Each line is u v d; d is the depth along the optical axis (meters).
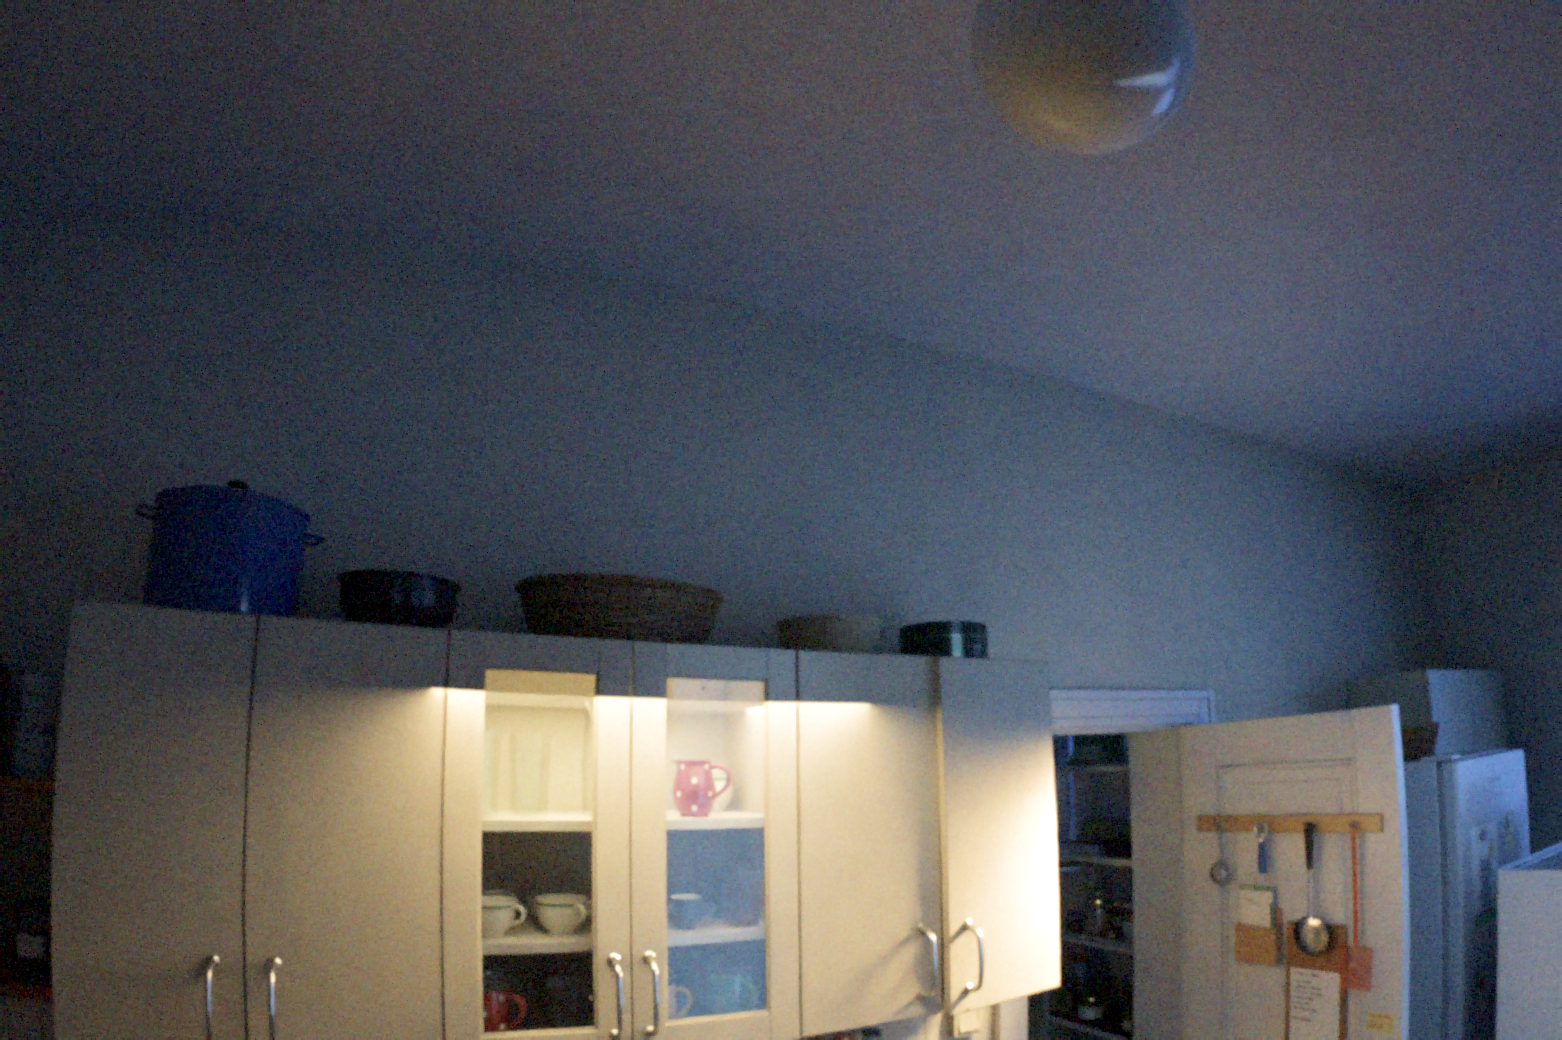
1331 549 2.948
